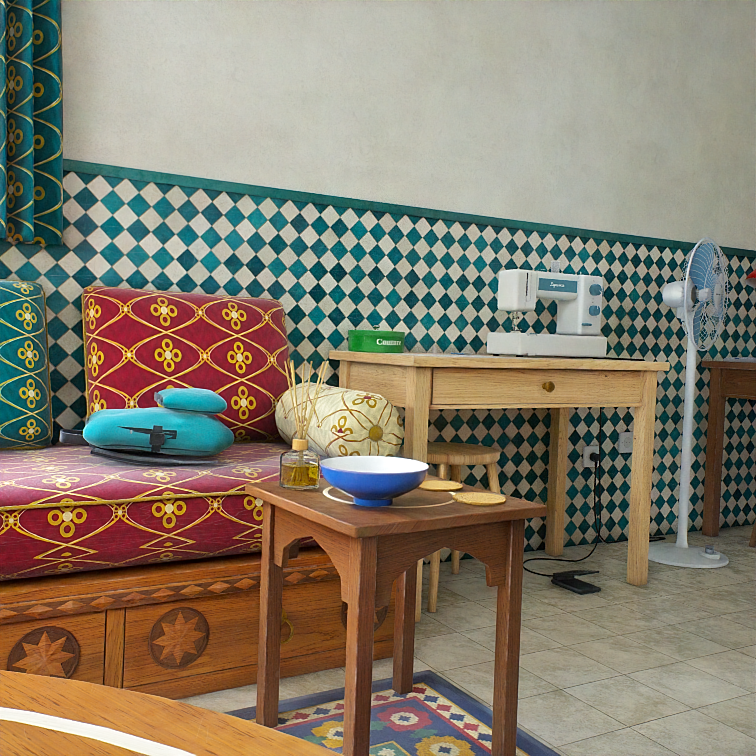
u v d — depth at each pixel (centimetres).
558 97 311.2
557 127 311.9
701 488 365.0
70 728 46.4
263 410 232.2
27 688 51.3
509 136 300.8
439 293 289.5
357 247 272.0
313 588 194.6
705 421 363.8
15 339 205.4
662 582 282.8
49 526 163.1
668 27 337.8
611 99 324.7
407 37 277.0
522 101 302.8
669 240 345.0
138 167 235.3
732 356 370.3
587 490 330.7
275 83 254.5
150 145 236.6
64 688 51.4
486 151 296.0
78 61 225.9
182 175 241.0
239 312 237.8
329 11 262.2
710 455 354.5
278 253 258.1
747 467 380.0
